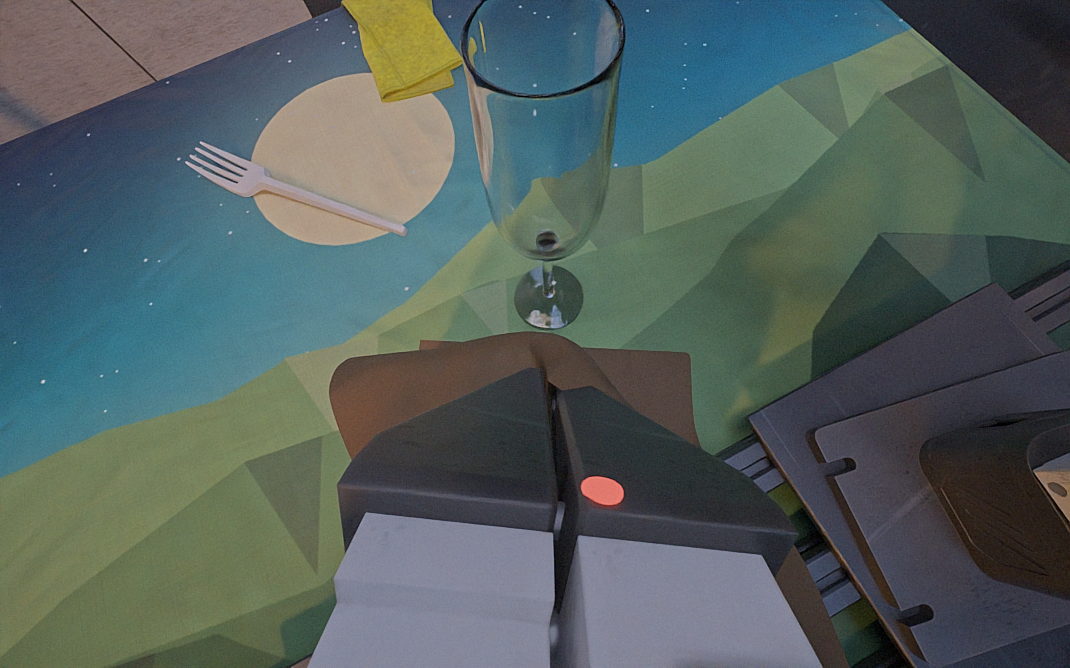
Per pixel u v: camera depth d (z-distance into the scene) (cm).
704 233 33.9
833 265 32.4
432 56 40.8
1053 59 69.7
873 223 33.3
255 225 36.8
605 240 34.2
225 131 40.3
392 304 33.6
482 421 6.6
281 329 33.5
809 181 34.8
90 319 34.9
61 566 29.0
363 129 39.3
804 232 33.4
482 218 35.6
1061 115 71.7
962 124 35.6
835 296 31.6
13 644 27.7
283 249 35.8
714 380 30.2
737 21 40.7
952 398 24.6
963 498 21.7
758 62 39.0
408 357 14.0
